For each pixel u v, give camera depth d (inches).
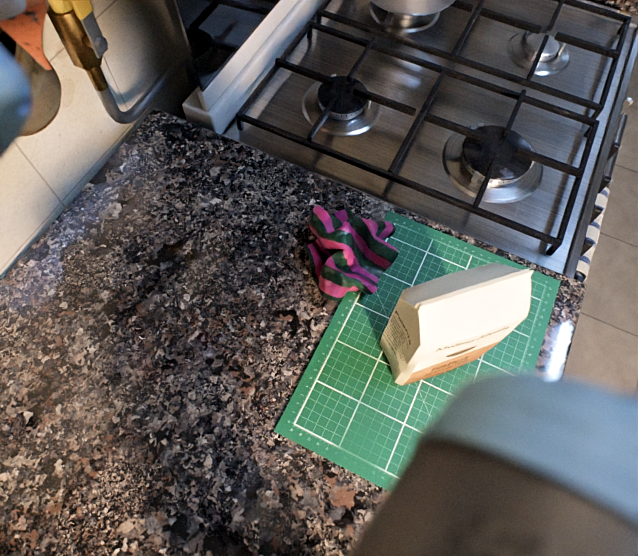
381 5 30.48
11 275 22.09
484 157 26.44
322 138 28.10
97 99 23.29
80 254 22.66
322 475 18.62
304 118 28.76
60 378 20.05
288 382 20.19
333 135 28.22
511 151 26.67
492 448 3.10
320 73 28.14
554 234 25.52
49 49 19.75
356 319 21.41
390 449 19.00
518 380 3.47
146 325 21.17
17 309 21.36
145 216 23.68
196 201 24.14
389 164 27.35
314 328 21.28
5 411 19.41
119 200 24.06
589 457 2.80
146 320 21.27
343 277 20.43
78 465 18.58
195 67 29.52
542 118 29.19
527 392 3.32
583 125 29.02
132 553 17.32
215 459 18.78
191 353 20.65
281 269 22.55
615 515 2.57
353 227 21.37
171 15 25.60
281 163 25.33
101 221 23.49
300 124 28.54
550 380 3.31
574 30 32.87
